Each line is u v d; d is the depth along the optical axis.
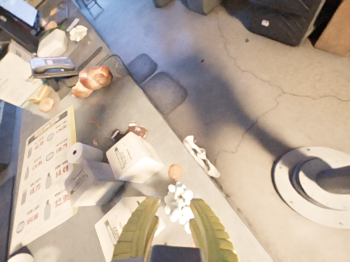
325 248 0.850
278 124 1.198
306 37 1.391
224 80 1.570
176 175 0.345
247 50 1.601
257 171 1.130
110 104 0.567
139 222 0.139
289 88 1.273
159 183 0.362
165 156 0.384
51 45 0.941
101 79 0.573
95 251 0.360
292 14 1.223
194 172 0.338
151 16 2.767
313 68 1.258
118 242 0.114
